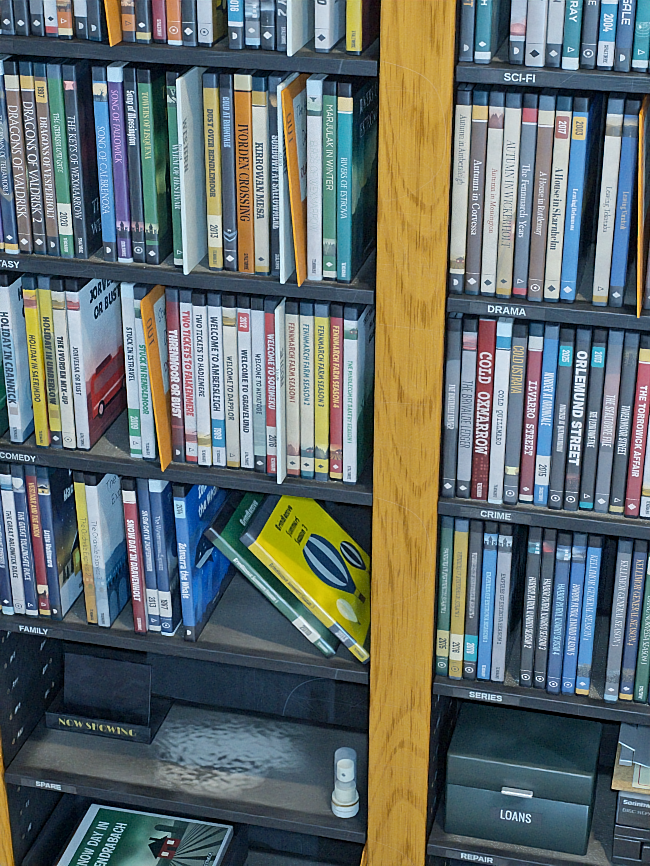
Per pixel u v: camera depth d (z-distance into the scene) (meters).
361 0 1.255
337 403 1.414
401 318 1.344
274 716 1.773
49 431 1.504
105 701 1.754
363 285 1.355
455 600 1.467
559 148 1.263
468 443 1.395
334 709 1.757
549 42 1.231
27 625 1.591
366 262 1.405
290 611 1.520
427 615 1.465
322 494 1.441
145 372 1.444
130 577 1.545
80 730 1.742
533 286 1.316
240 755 1.711
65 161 1.373
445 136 1.267
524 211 1.294
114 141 1.356
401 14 1.234
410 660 1.491
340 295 1.353
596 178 1.401
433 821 1.630
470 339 1.352
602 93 1.361
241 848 1.811
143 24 1.302
